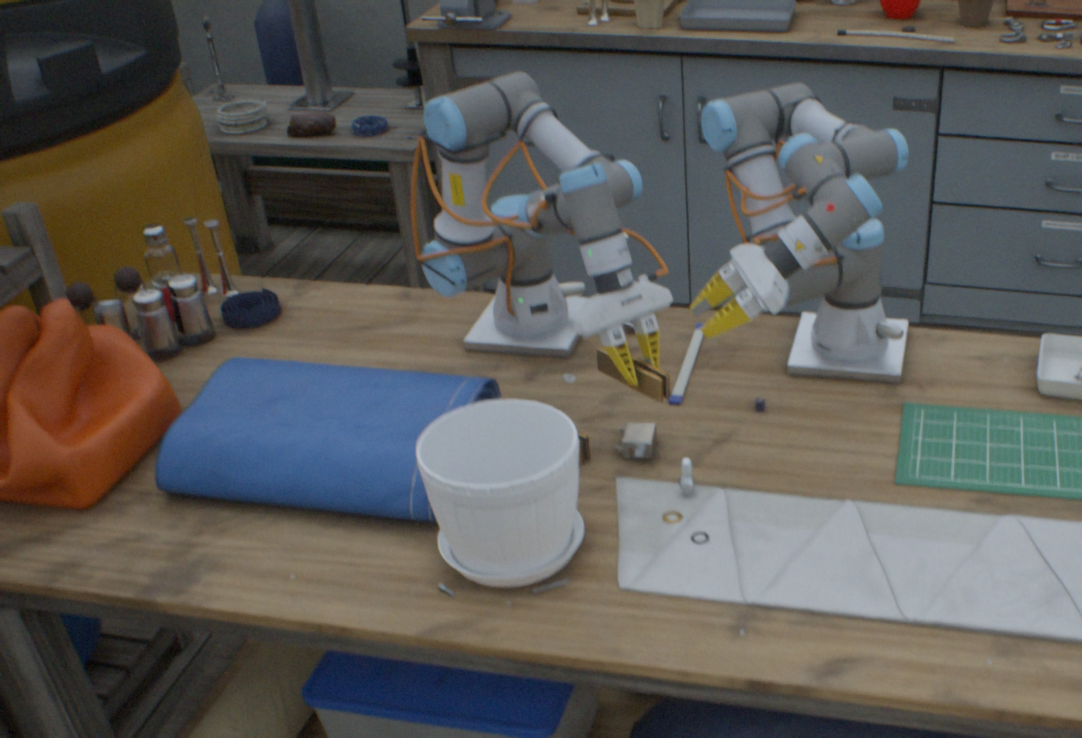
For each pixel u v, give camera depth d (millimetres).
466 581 1615
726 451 1848
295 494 1706
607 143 3368
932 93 3127
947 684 1462
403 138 3547
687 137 3317
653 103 3276
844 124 1811
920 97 3138
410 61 3673
